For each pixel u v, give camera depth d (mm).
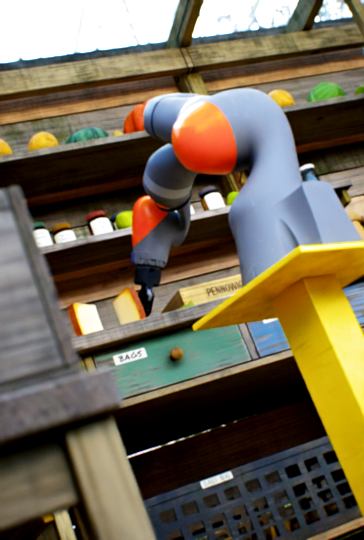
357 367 1647
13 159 2648
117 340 2175
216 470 2770
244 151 1802
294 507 2213
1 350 761
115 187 3077
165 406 2331
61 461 735
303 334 1690
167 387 2202
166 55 3279
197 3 3153
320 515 2223
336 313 1690
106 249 2773
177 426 2797
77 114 3202
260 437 2859
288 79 3566
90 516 715
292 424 2910
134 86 3329
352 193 3399
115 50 3379
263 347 2325
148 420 2428
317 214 1661
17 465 724
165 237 2503
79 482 724
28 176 2774
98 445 739
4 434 706
